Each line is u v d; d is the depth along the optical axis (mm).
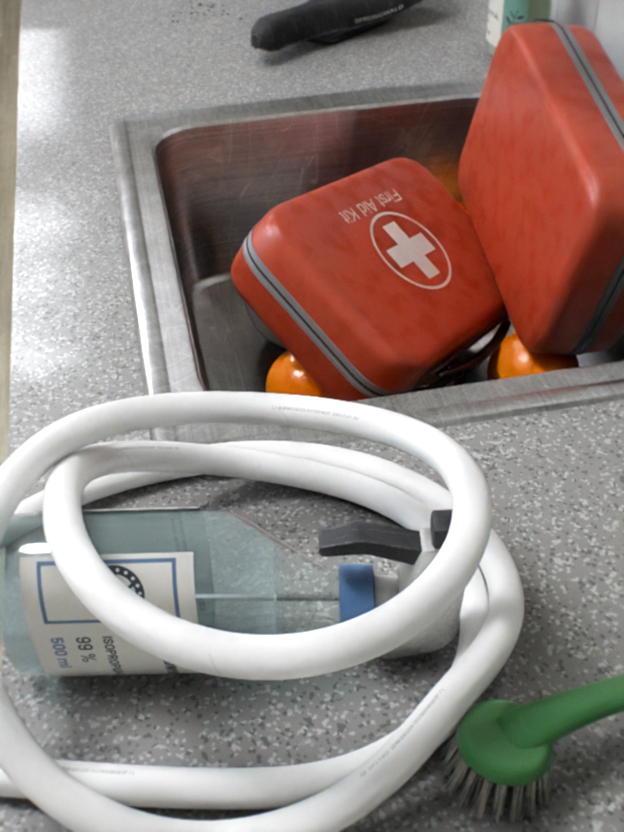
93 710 511
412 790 474
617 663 525
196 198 1076
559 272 808
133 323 770
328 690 517
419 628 419
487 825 460
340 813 437
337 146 1077
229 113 1051
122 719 507
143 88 1113
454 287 903
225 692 517
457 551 438
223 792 459
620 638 537
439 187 986
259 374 999
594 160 768
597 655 529
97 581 430
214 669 408
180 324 763
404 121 1076
